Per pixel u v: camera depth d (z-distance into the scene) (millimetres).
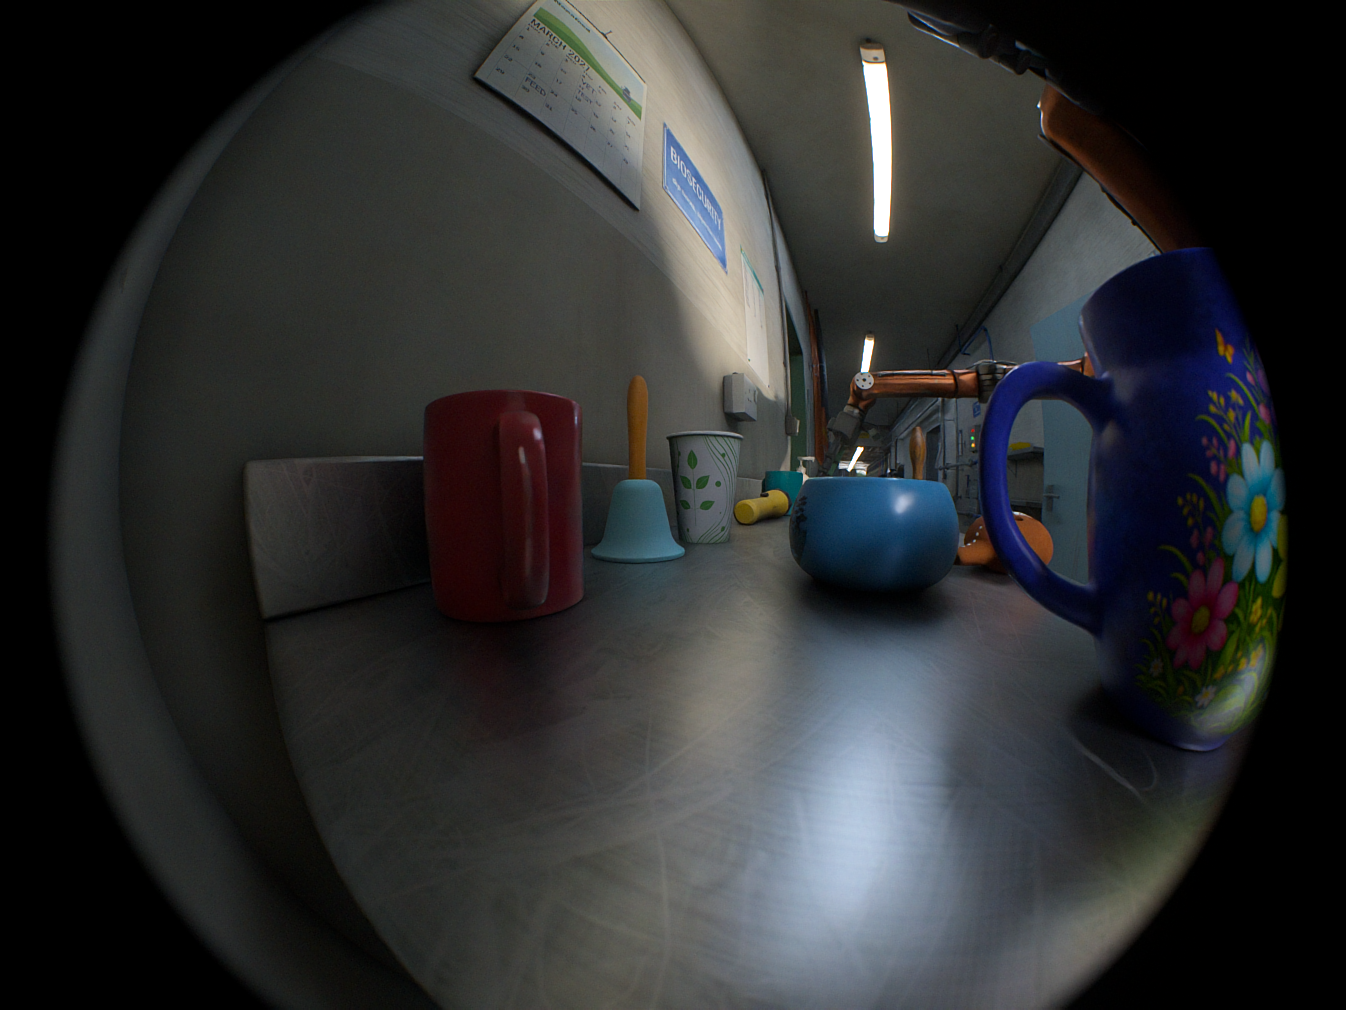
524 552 101
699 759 65
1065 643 83
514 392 126
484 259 200
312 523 122
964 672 84
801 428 2432
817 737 69
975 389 577
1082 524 931
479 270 200
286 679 66
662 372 470
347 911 90
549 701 85
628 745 70
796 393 2405
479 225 184
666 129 385
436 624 129
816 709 80
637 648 120
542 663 106
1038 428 1495
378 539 158
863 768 56
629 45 217
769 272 1214
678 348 508
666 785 58
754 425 960
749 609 159
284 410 109
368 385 152
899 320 2803
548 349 281
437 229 156
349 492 140
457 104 107
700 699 88
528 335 258
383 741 57
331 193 79
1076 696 53
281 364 100
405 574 174
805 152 1040
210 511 77
